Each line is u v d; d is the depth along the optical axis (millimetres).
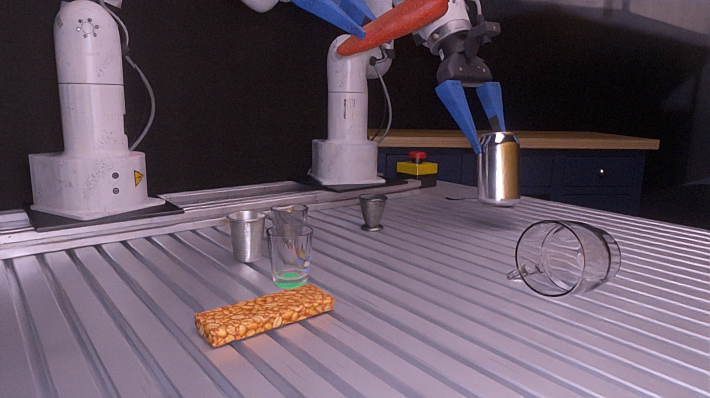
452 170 1810
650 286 532
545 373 357
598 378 348
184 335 401
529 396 332
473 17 3320
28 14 1779
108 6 721
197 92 2215
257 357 369
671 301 489
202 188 2303
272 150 2506
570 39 4147
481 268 574
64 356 363
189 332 404
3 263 561
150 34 2051
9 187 1827
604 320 447
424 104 3156
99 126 643
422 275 547
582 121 4506
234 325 387
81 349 396
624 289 523
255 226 564
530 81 3872
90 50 622
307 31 2524
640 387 338
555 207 921
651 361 373
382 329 416
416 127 3143
